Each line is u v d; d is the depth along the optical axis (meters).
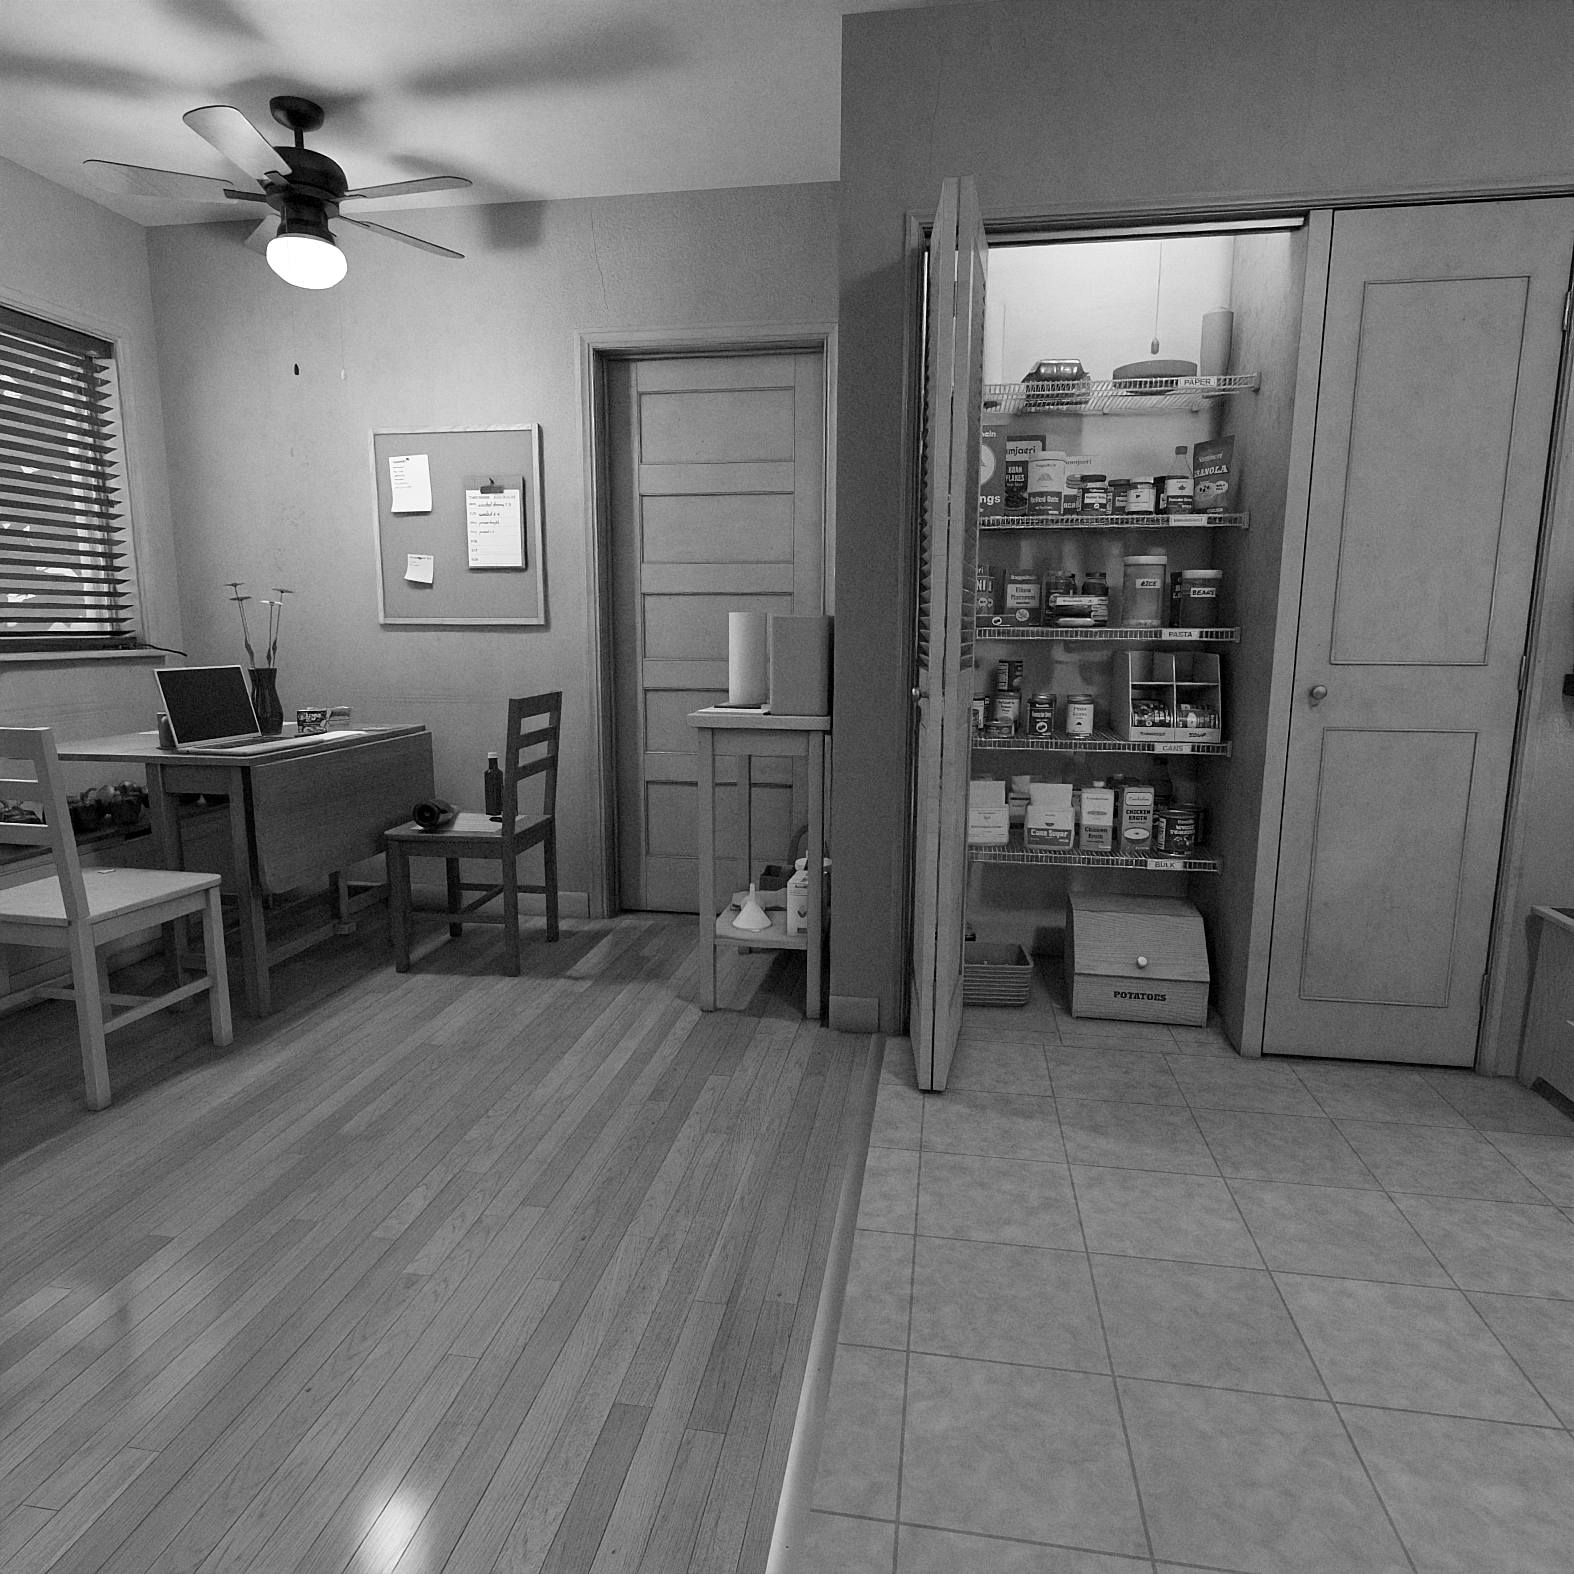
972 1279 1.730
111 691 3.610
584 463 3.551
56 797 2.172
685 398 3.592
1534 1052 2.431
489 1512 1.273
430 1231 1.860
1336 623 2.425
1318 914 2.542
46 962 2.937
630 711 3.799
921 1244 1.827
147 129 2.964
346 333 3.634
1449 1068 2.565
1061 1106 2.353
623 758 3.833
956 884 2.489
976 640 3.309
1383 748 2.455
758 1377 1.503
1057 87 2.341
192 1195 1.973
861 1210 1.932
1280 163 2.293
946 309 2.122
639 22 2.425
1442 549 2.365
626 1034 2.755
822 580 3.497
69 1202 1.947
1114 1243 1.833
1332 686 2.452
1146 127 2.325
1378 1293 1.699
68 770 3.444
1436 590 2.381
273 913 3.286
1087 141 2.349
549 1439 1.387
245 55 2.574
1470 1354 1.557
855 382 2.518
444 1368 1.519
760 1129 2.240
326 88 2.732
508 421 3.588
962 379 2.138
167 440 3.813
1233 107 2.290
